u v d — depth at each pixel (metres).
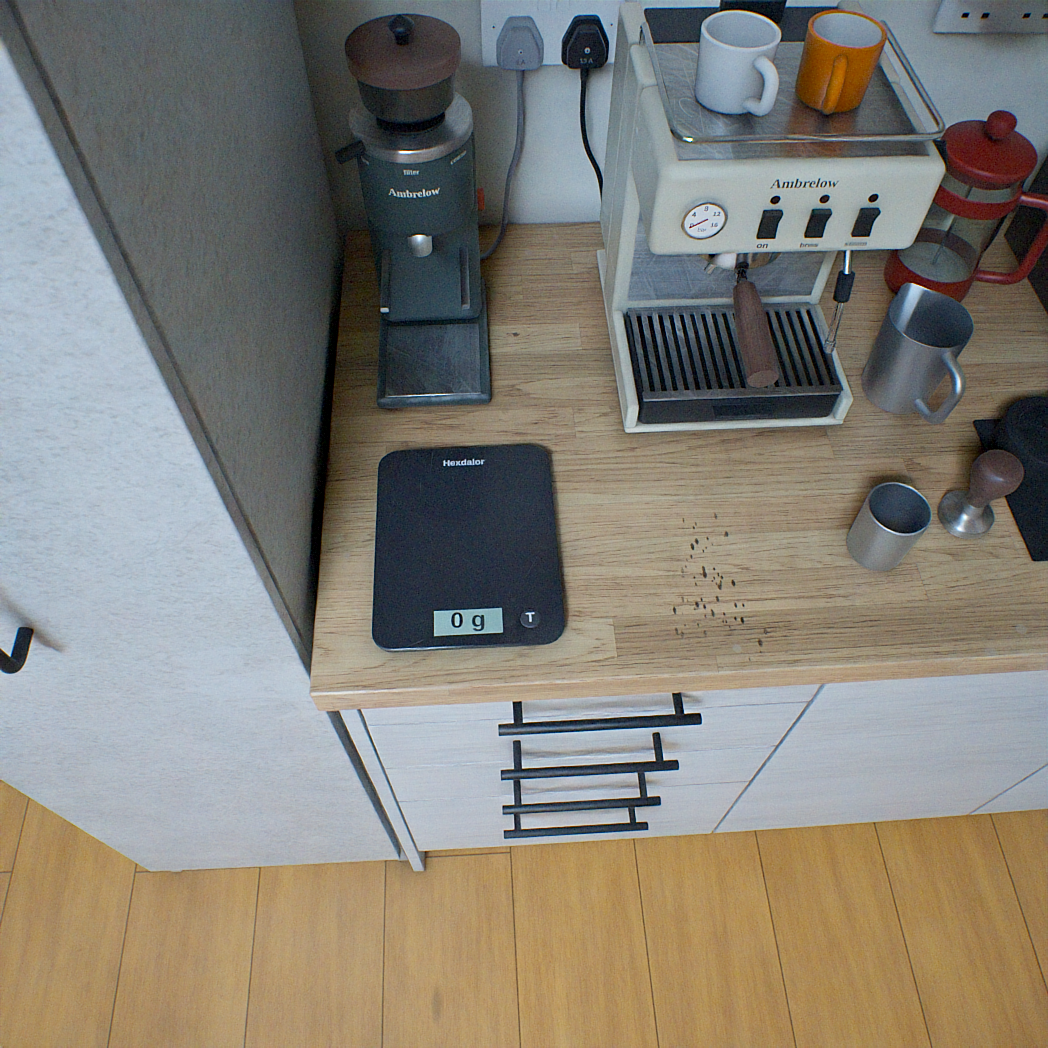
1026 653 0.776
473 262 0.904
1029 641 0.782
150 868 1.410
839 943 1.473
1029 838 1.569
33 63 0.342
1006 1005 1.419
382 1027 1.401
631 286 0.914
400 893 1.514
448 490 0.847
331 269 1.025
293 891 1.514
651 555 0.830
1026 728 1.076
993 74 0.962
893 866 1.542
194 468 0.541
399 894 1.513
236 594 0.676
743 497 0.867
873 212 0.693
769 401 0.873
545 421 0.919
